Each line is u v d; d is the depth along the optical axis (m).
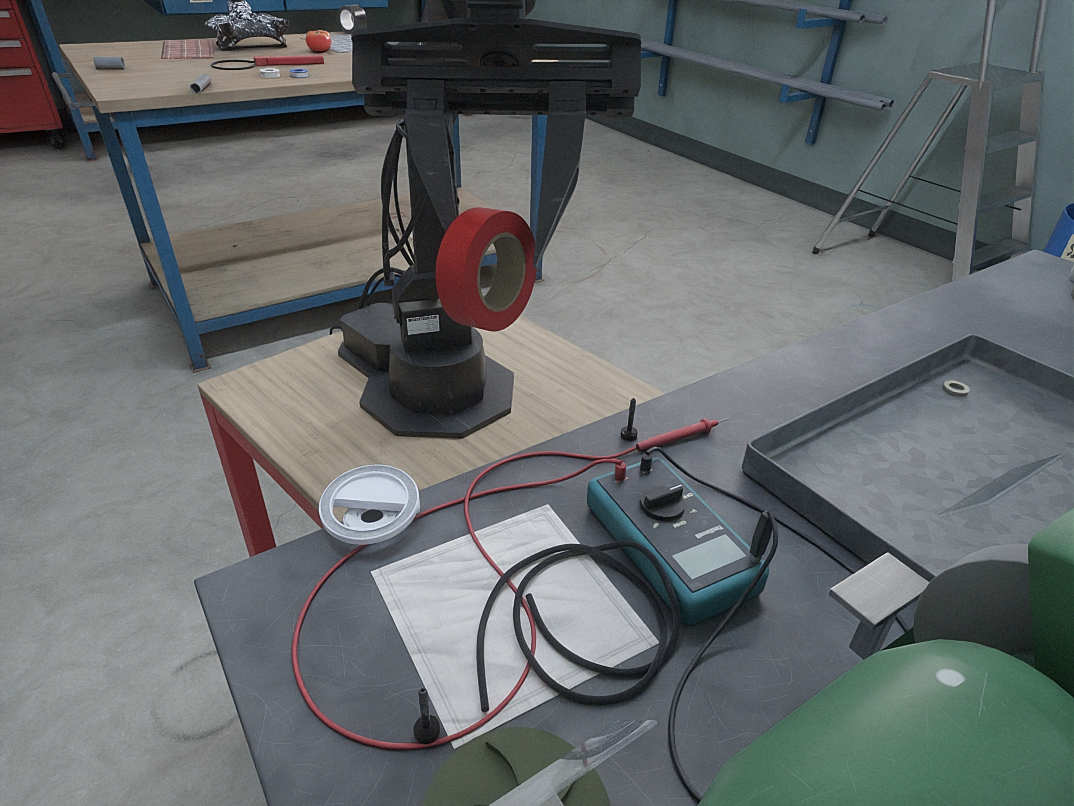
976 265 2.705
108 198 3.484
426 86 0.372
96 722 1.356
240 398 0.970
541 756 0.461
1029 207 2.821
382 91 0.380
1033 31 2.716
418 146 0.366
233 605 0.557
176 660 1.463
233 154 4.104
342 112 4.928
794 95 3.334
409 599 0.565
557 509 0.653
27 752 1.310
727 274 3.029
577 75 0.373
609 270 3.027
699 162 4.267
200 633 1.515
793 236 3.388
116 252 3.003
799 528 0.644
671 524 0.593
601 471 0.698
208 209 3.423
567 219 3.482
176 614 1.552
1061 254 2.521
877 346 0.912
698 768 0.465
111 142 2.459
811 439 0.744
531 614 0.554
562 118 0.363
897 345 0.915
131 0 4.201
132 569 1.649
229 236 2.739
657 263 3.099
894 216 3.362
